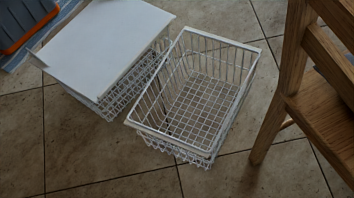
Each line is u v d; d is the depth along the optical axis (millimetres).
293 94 792
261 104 1296
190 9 1551
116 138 1289
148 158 1240
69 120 1345
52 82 1438
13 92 1435
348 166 704
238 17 1502
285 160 1188
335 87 561
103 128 1314
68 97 1395
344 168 709
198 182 1182
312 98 783
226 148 1229
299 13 538
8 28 1426
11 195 1226
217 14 1522
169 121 1301
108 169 1236
